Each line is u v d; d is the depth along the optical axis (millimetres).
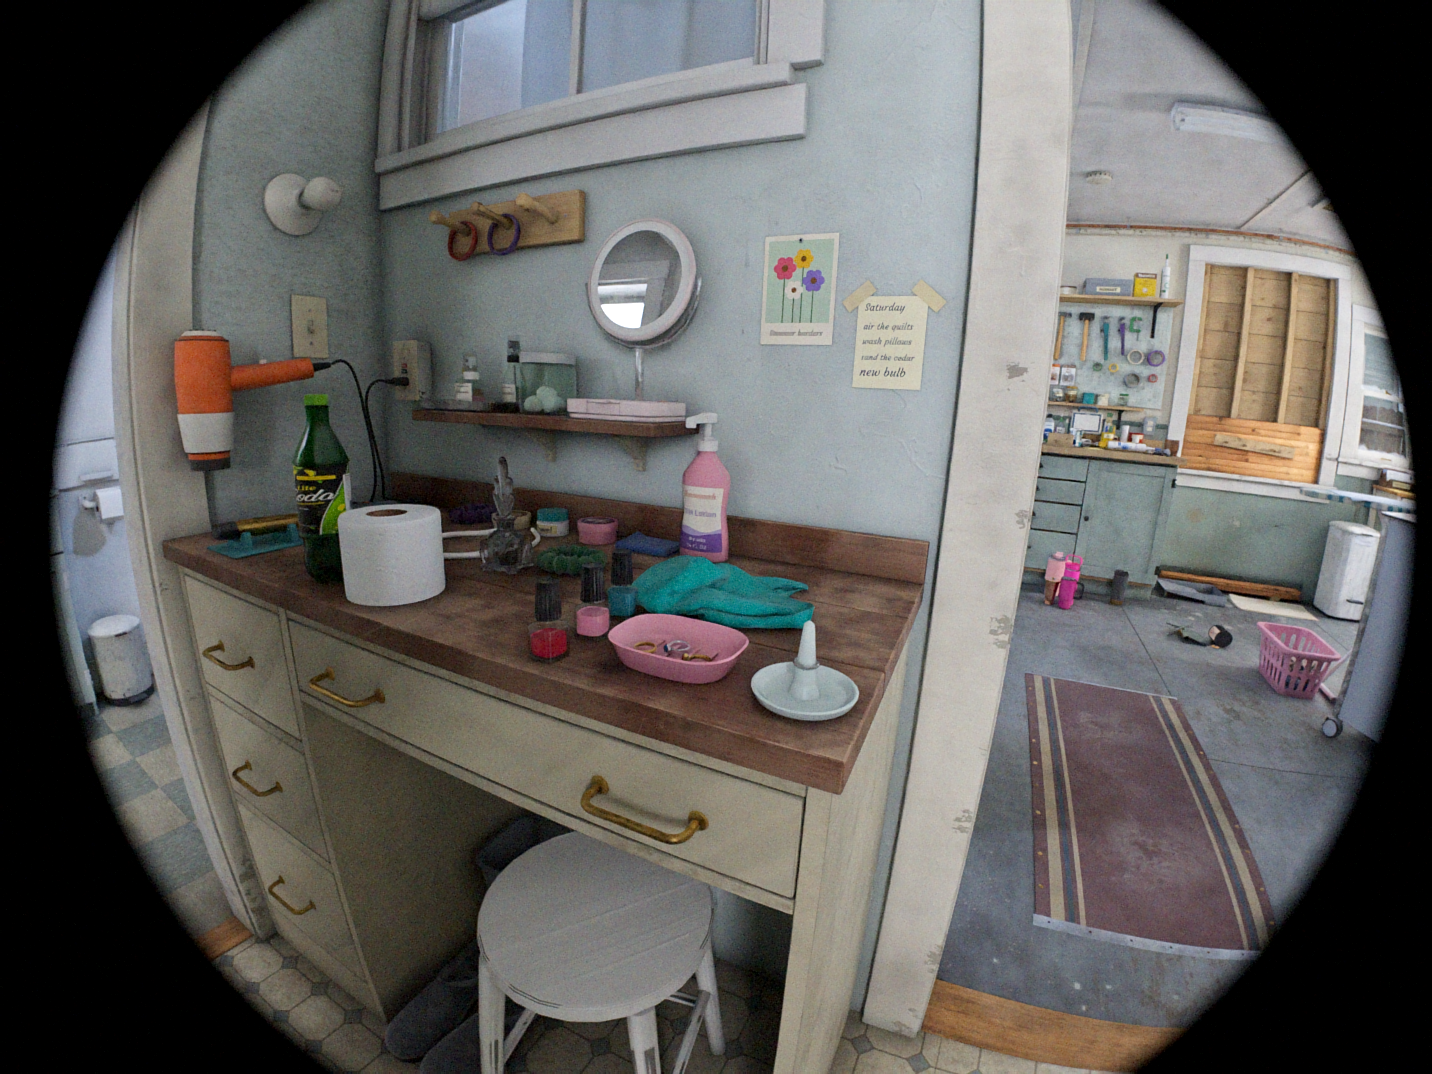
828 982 607
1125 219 3433
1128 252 3535
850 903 658
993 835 1469
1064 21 585
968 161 682
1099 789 1644
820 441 828
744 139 773
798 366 821
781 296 810
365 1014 894
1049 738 1925
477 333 1051
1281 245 3075
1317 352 3204
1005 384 700
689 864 499
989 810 1569
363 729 677
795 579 792
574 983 602
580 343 963
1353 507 3213
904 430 779
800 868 451
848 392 799
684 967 634
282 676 744
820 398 817
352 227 1055
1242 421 3441
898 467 791
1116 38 1616
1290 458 3351
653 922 695
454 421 927
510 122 905
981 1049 904
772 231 799
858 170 737
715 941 1098
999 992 1020
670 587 640
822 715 434
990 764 1785
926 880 866
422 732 623
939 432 761
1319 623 3057
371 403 1161
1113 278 3605
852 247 760
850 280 770
